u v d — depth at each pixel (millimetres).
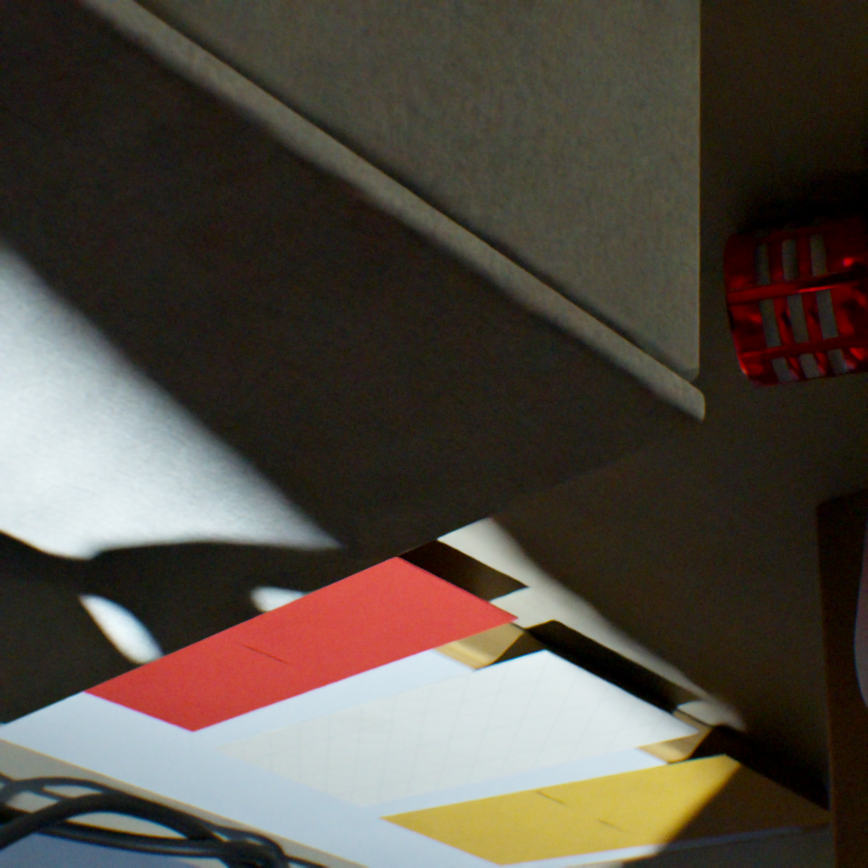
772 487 223
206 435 97
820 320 156
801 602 257
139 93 69
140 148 72
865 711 200
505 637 274
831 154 158
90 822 453
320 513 105
